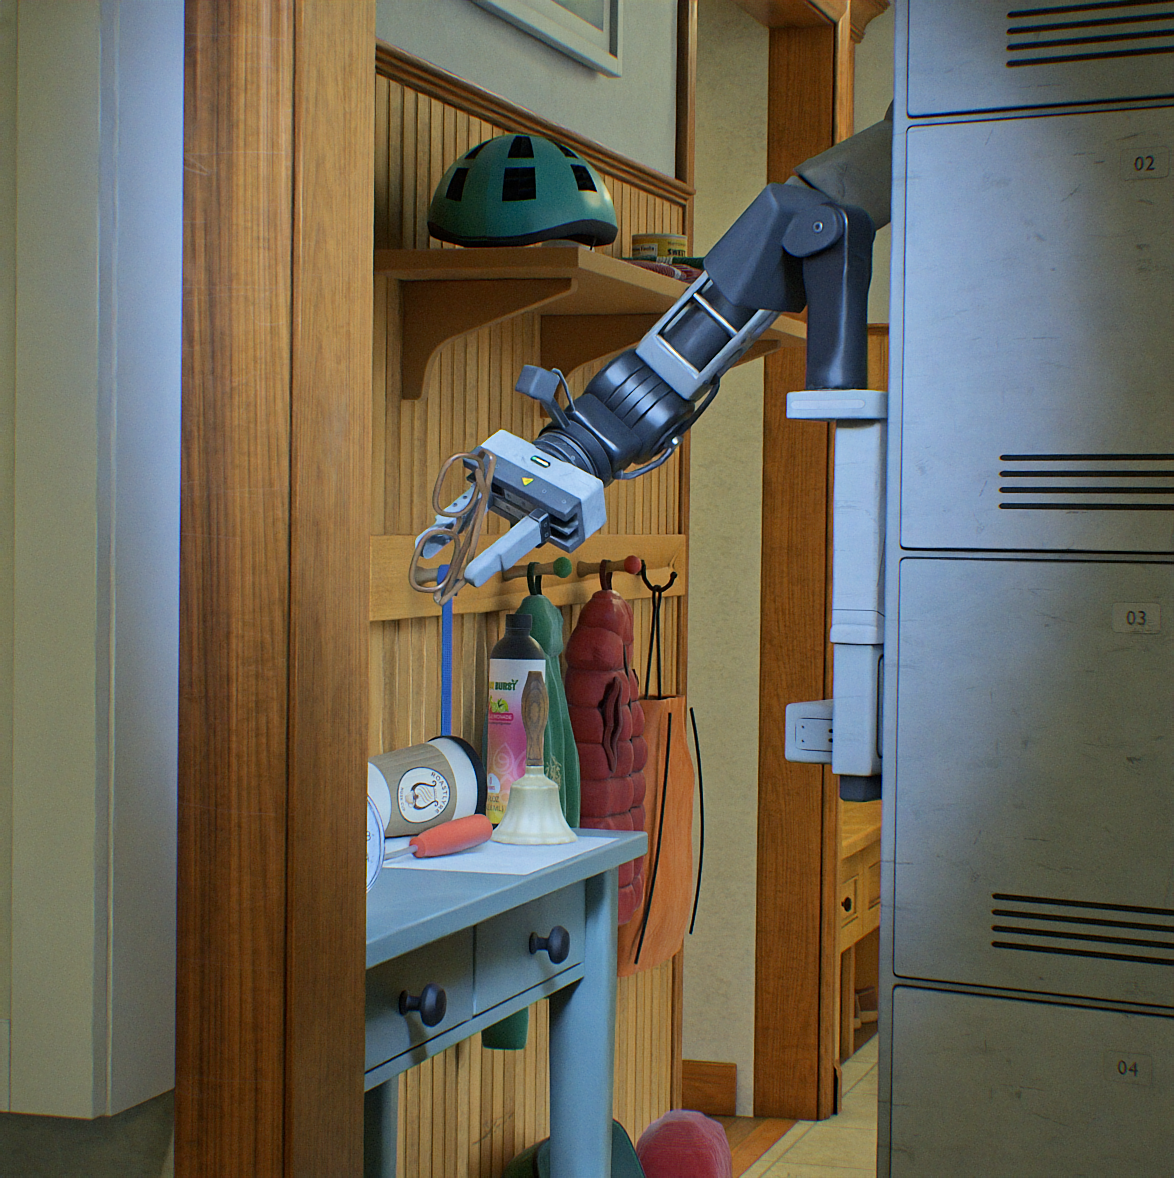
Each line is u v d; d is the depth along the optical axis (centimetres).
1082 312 177.8
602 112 357.5
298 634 165.9
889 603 186.4
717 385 220.9
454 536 212.3
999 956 181.9
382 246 279.9
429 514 294.8
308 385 166.6
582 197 278.6
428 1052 213.0
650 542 372.8
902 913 185.8
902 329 185.5
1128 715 176.5
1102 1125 178.0
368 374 176.0
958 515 183.0
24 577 157.8
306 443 166.5
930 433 184.0
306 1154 168.8
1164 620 175.1
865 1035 581.4
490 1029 304.8
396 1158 264.4
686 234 392.7
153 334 162.3
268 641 165.2
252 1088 165.8
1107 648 177.3
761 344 370.2
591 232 280.5
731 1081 502.5
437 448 297.1
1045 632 179.6
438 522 213.0
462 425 304.4
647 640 379.3
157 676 163.8
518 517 215.9
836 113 494.5
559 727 310.4
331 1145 172.7
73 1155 171.4
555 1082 254.3
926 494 184.2
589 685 334.4
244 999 165.7
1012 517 180.8
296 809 166.2
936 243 183.5
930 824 184.5
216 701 165.7
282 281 164.5
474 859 234.8
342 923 173.7
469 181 274.5
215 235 165.0
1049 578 179.4
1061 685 179.1
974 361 182.1
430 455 294.8
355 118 173.0
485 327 285.1
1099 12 176.8
